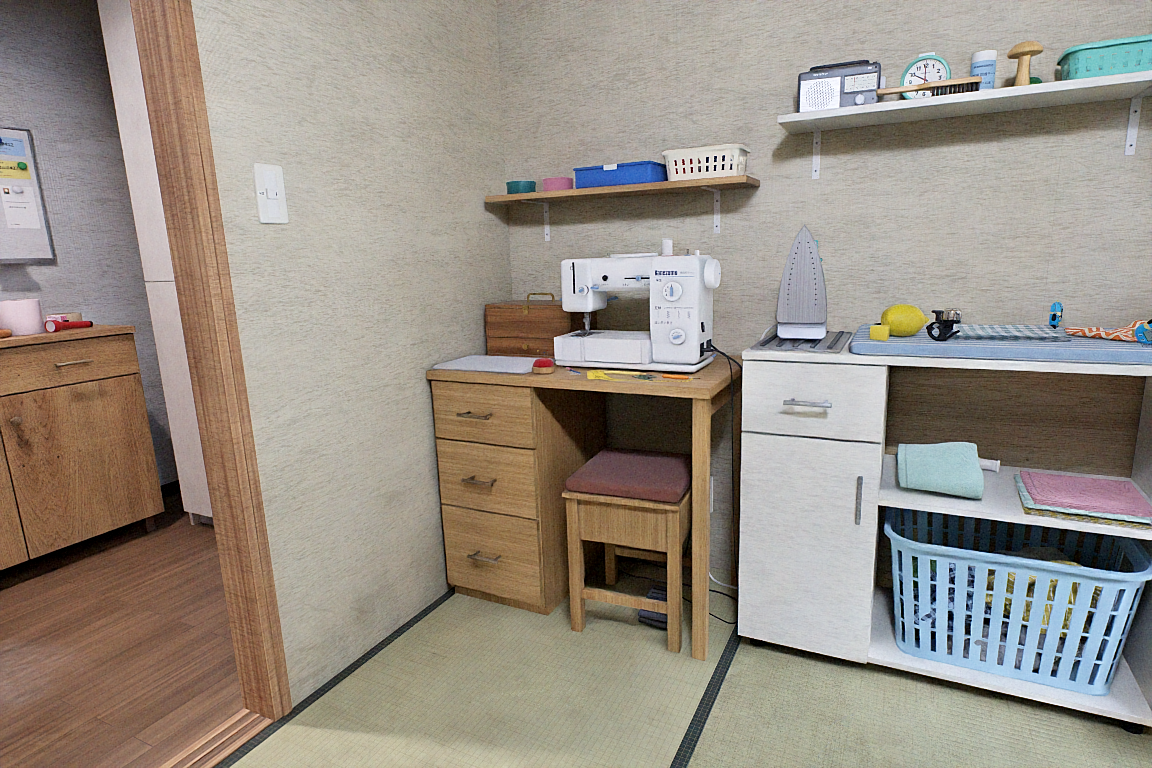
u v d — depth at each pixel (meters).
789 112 1.728
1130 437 1.519
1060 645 1.394
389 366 1.716
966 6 1.516
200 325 1.293
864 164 1.675
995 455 1.650
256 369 1.363
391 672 1.620
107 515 2.352
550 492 1.815
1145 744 1.311
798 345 1.502
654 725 1.409
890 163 1.648
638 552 1.956
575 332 1.863
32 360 2.120
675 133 1.872
